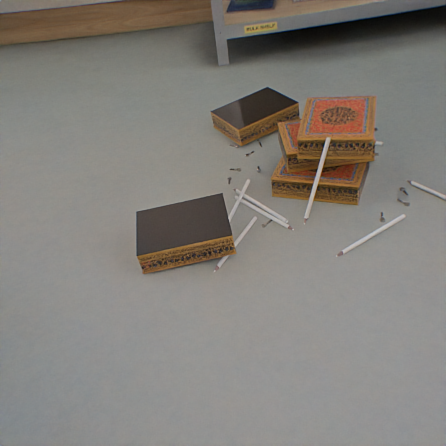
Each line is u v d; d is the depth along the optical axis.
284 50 1.814
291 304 0.921
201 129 1.458
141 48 1.999
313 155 1.086
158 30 2.131
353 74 1.600
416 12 1.907
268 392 0.793
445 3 1.696
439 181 1.142
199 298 0.959
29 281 1.054
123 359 0.874
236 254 1.039
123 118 1.567
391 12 1.705
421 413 0.744
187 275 1.010
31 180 1.353
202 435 0.754
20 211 1.249
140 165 1.348
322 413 0.758
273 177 1.147
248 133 1.346
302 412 0.763
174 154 1.371
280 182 1.146
